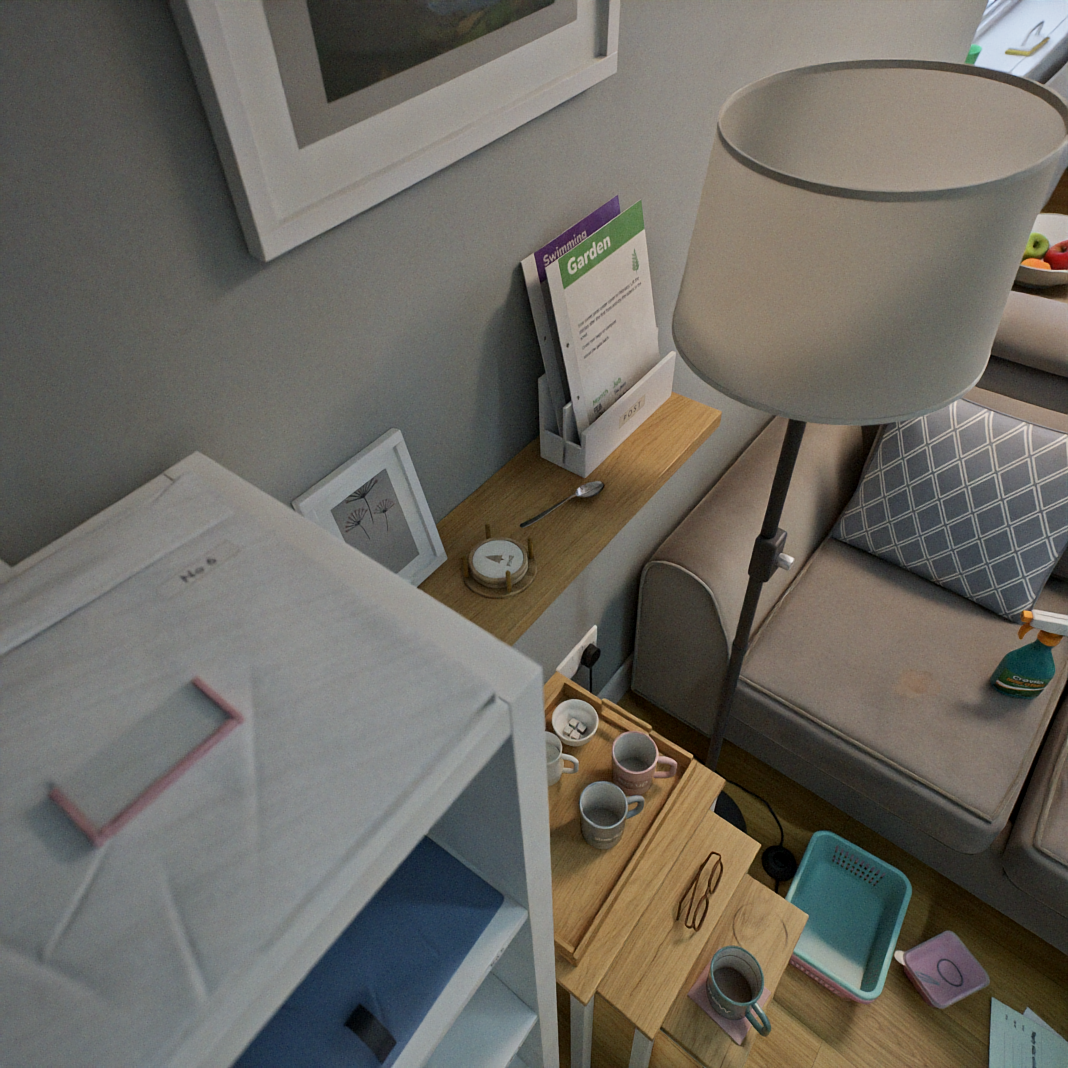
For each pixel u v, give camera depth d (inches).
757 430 86.90
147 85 23.71
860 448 83.12
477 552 42.08
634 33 40.44
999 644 69.06
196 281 27.27
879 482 72.16
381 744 20.03
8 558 26.38
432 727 20.31
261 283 29.27
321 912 18.29
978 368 34.75
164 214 25.52
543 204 40.34
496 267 39.47
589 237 41.77
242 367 30.15
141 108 23.82
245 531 24.85
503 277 40.24
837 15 57.88
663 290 54.86
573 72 36.83
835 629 70.58
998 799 61.20
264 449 32.66
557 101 36.49
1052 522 65.64
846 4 58.25
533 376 46.37
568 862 55.23
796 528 75.79
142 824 18.86
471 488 46.22
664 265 53.41
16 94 21.57
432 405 40.05
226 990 17.08
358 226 31.66
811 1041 66.35
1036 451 64.83
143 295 26.06
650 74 42.97
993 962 69.98
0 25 20.95
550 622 64.21
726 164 31.79
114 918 17.61
